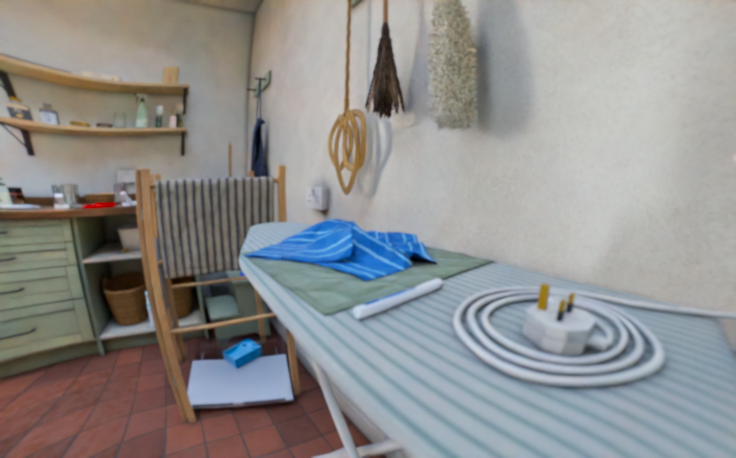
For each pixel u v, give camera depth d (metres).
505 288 0.345
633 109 0.346
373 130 0.898
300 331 0.264
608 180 0.395
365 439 1.092
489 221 0.598
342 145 0.959
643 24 0.322
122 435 0.931
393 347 0.234
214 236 1.065
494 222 0.589
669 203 0.322
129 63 1.694
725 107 0.277
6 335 1.177
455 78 0.521
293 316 0.288
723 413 0.134
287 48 1.487
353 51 0.952
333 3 1.044
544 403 0.153
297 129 1.402
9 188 1.369
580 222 0.442
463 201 0.650
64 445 0.900
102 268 1.624
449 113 0.530
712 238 0.290
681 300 0.315
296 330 0.270
